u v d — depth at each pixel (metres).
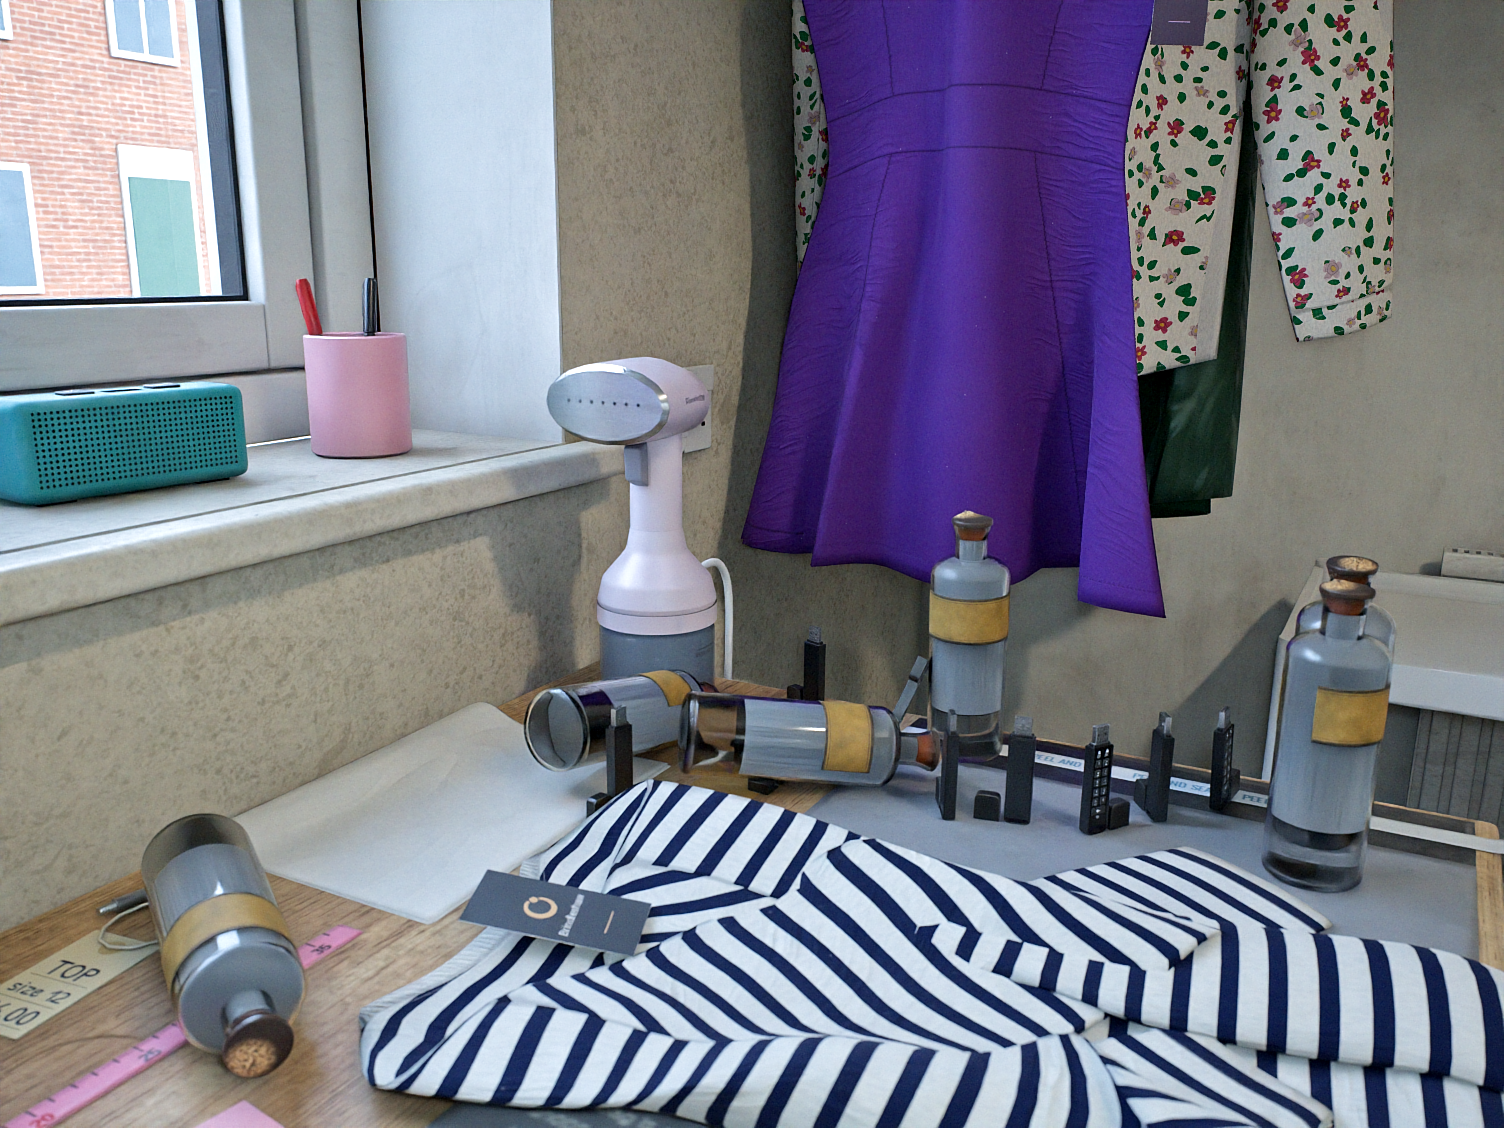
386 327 1.171
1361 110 1.132
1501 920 0.684
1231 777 0.822
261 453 1.023
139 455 0.832
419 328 1.152
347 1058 0.555
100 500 0.818
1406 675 1.182
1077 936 0.597
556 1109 0.522
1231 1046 0.561
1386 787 1.680
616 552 1.195
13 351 0.891
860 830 0.782
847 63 1.162
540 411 1.105
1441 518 1.581
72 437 0.794
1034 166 1.104
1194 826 0.792
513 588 1.065
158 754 0.778
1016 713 1.917
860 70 1.154
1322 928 0.664
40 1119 0.511
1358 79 1.125
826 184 1.200
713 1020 0.556
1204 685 1.769
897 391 1.194
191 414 0.858
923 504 1.182
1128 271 1.077
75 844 0.736
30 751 0.704
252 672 0.834
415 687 0.974
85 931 0.657
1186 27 1.020
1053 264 1.140
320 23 1.073
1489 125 1.471
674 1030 0.539
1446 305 1.530
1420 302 1.543
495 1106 0.524
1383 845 0.769
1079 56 1.078
